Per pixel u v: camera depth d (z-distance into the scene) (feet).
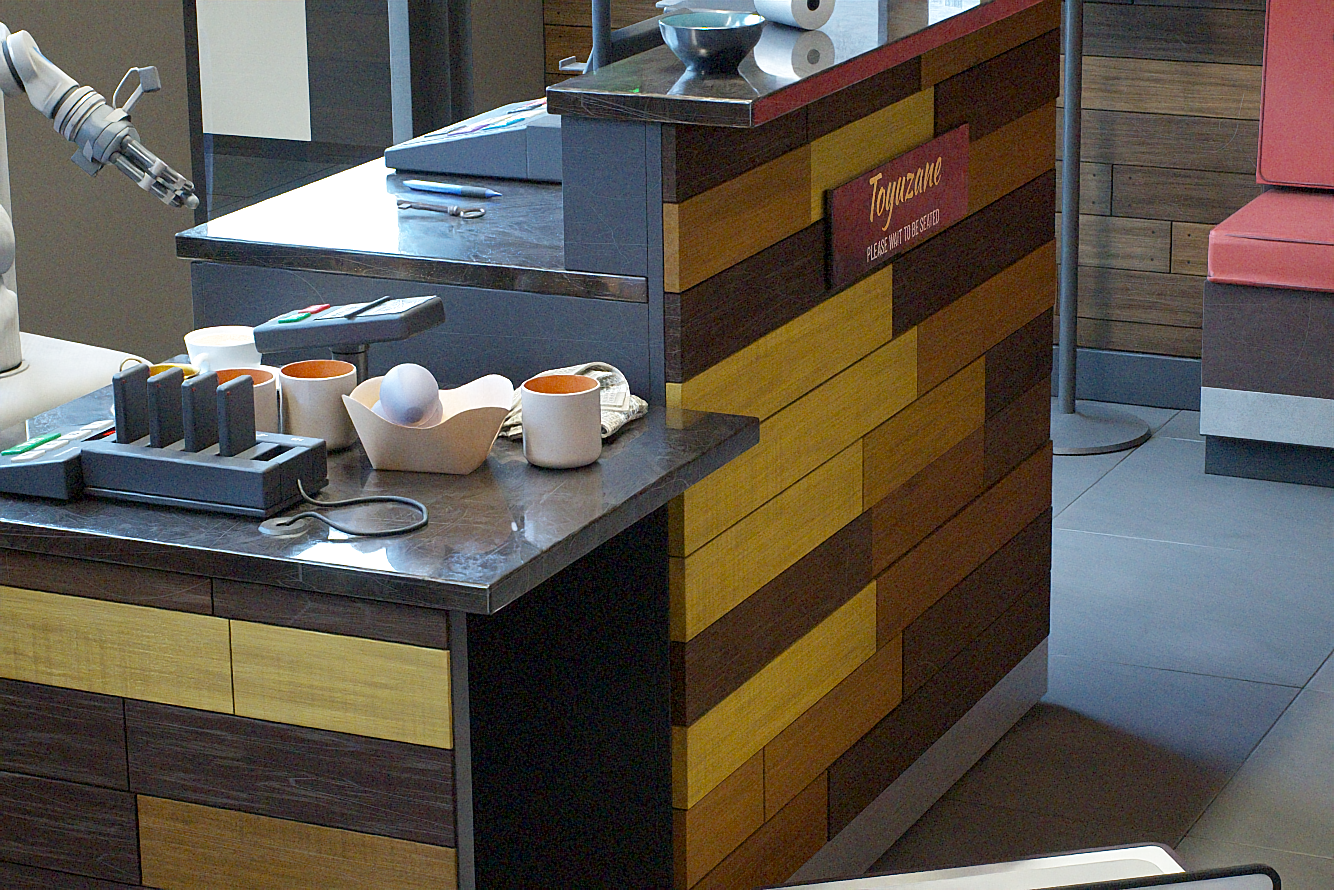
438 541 10.479
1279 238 19.005
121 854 10.959
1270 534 18.633
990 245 14.754
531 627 12.436
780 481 12.825
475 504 10.848
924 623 14.457
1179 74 20.577
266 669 10.520
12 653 10.939
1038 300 15.412
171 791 10.809
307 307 12.488
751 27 11.916
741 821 12.853
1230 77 20.447
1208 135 20.599
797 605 13.128
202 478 10.763
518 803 12.662
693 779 12.368
